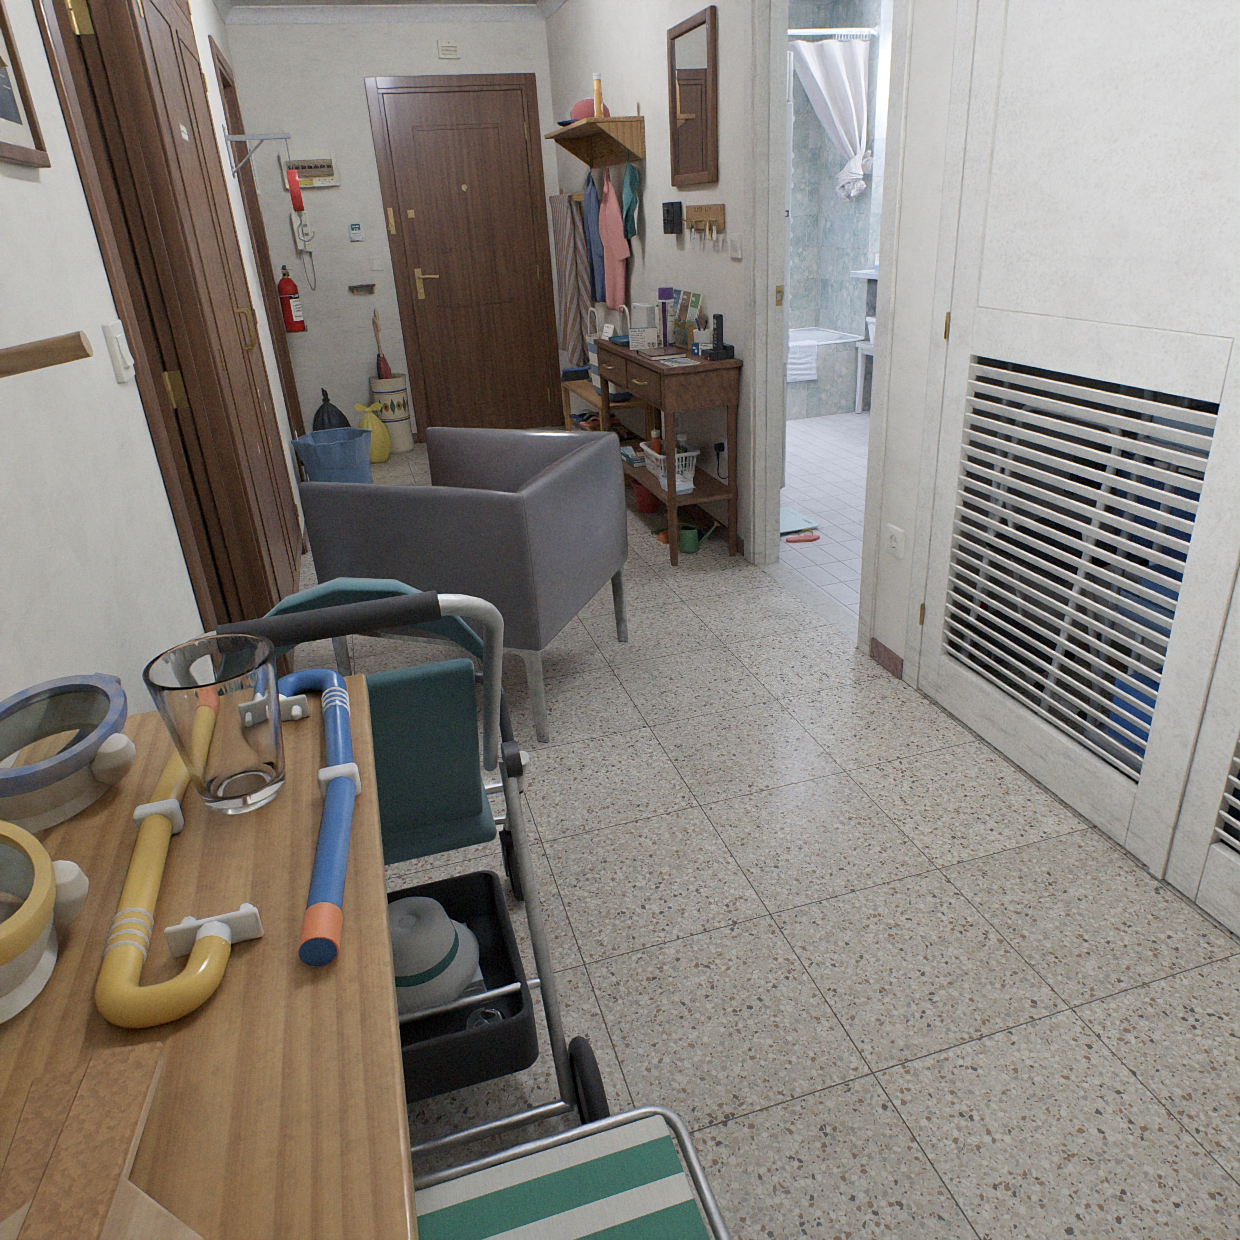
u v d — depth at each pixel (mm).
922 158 2235
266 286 4996
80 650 995
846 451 5198
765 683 2769
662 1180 1152
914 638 2637
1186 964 1695
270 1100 461
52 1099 453
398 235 5505
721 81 3228
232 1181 423
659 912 1900
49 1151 427
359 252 5490
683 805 2232
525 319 5917
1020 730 2250
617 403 4516
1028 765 2243
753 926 1848
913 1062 1539
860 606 2901
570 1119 1479
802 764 2364
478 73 5311
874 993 1676
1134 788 1932
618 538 2840
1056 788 2158
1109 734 2134
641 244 4350
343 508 2422
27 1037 507
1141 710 1892
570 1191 1146
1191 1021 1581
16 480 900
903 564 2626
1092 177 1768
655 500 4337
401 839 1469
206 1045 495
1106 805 2009
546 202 5686
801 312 6450
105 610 1106
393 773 1313
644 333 3803
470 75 5291
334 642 2654
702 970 1750
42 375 1030
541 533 2316
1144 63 1618
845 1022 1621
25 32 1199
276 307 5049
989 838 2054
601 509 2677
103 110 2028
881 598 2776
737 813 2191
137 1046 460
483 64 5301
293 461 4336
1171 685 1782
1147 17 1597
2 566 831
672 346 3768
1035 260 1948
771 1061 1557
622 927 1866
